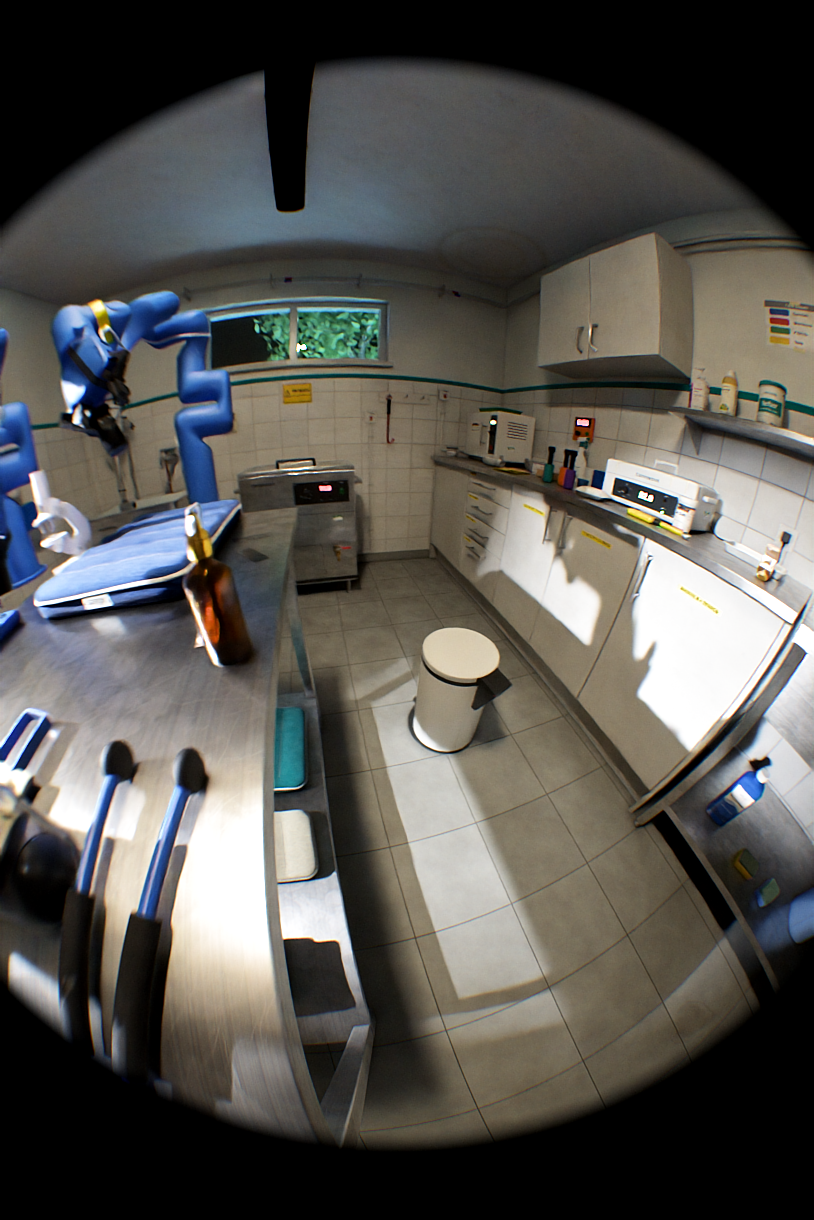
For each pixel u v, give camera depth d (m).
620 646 0.890
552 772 0.986
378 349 1.846
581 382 1.350
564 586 1.156
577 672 1.112
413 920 0.576
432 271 1.472
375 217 0.869
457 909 0.599
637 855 0.634
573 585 1.103
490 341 1.860
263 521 0.657
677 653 0.666
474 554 1.823
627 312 0.688
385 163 0.452
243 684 0.235
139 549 0.380
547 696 1.334
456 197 0.668
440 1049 0.231
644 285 0.549
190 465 0.686
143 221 0.424
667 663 0.701
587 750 1.052
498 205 0.679
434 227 0.951
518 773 0.999
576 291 0.860
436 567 2.571
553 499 1.142
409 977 0.427
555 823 0.808
